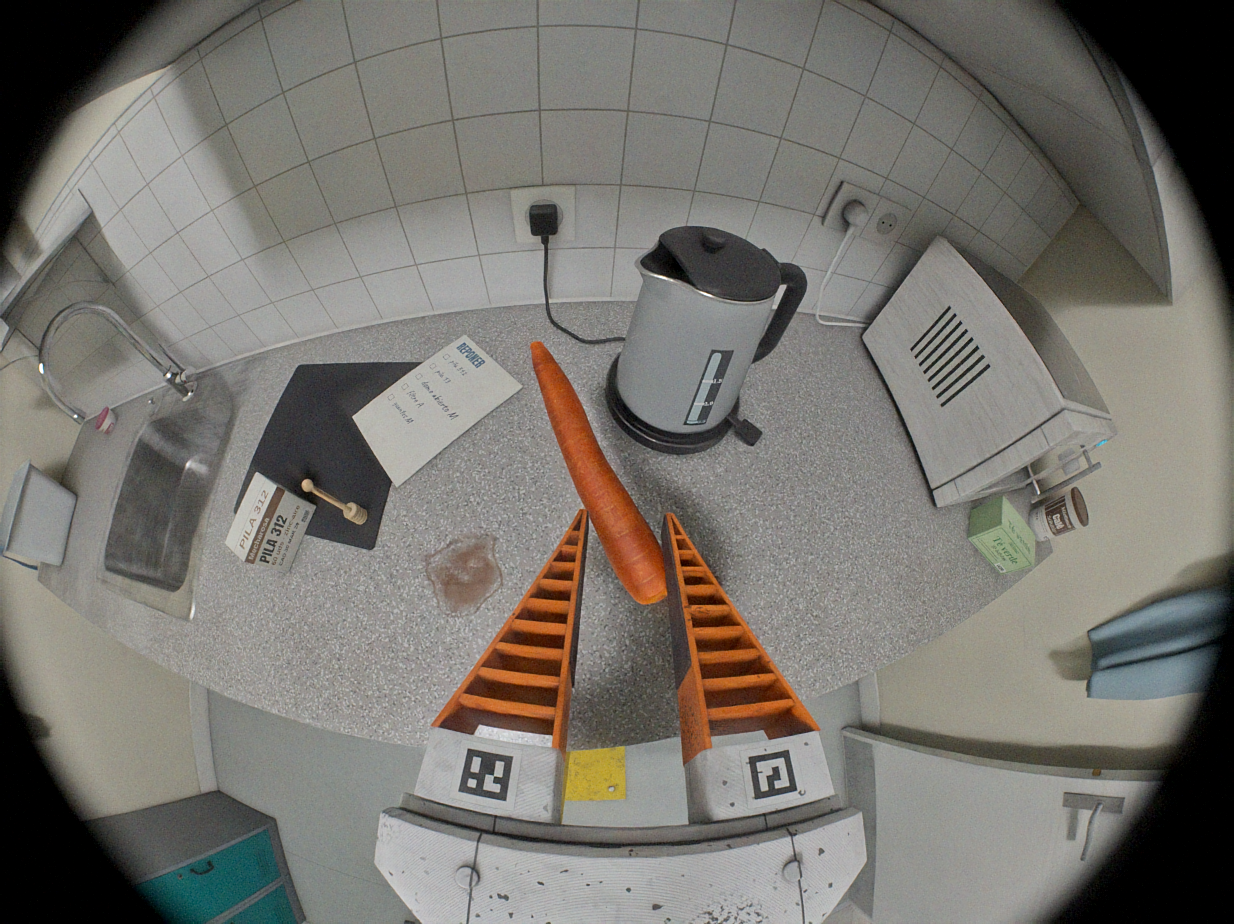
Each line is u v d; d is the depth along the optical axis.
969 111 0.172
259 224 0.275
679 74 0.235
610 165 0.340
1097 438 0.210
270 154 0.203
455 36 0.169
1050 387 0.201
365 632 0.302
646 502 0.395
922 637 0.325
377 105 0.212
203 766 0.512
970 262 0.294
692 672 0.103
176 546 0.425
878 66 0.174
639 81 0.243
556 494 0.392
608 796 0.848
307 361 0.463
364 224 0.344
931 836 0.379
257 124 0.161
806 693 0.302
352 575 0.328
